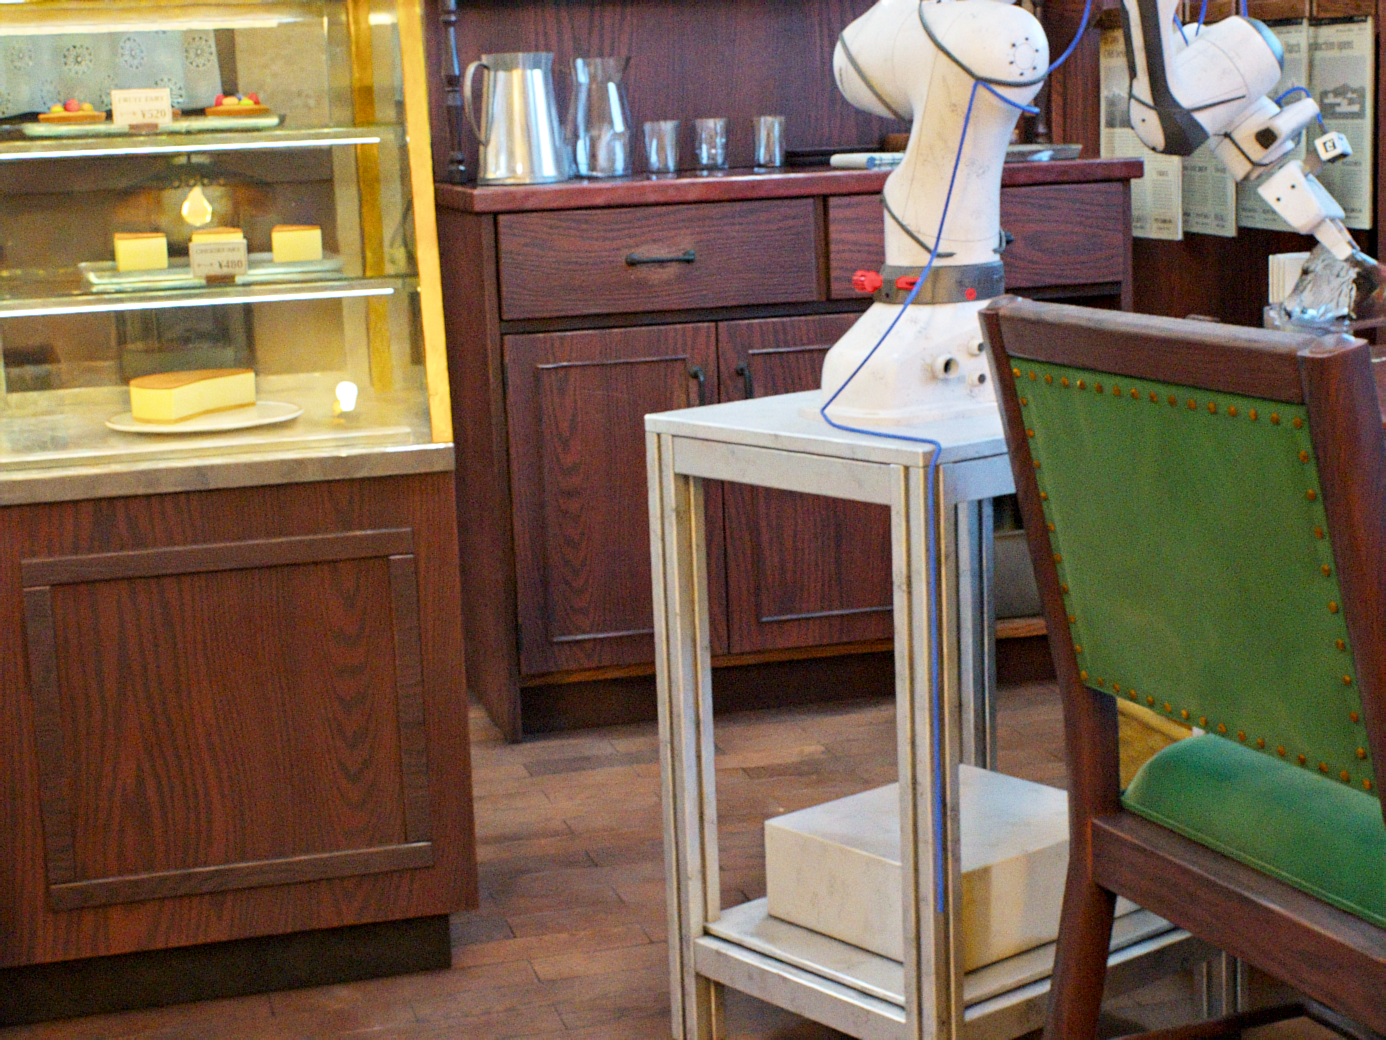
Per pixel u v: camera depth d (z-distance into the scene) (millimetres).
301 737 2646
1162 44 2591
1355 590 1652
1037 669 3996
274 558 2599
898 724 2145
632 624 3734
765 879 3043
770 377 3727
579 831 3274
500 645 3745
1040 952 2327
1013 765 3505
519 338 3616
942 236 2278
